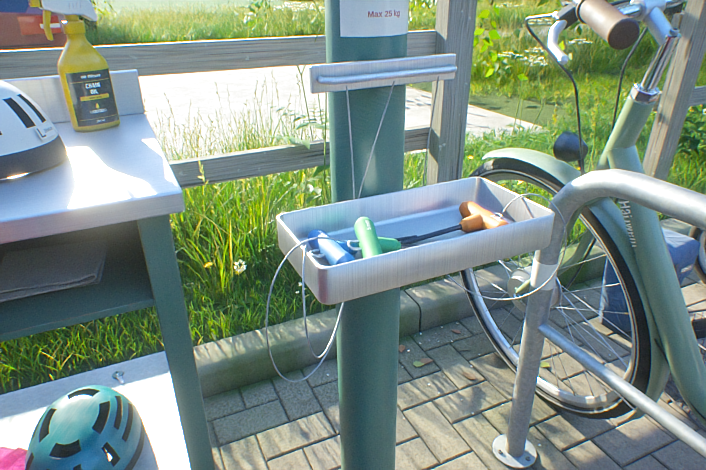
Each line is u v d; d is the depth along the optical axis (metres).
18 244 0.918
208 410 1.498
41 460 0.896
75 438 0.918
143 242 0.694
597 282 2.080
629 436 1.382
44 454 0.901
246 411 1.491
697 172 2.829
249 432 1.421
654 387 1.087
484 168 1.376
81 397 0.990
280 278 1.948
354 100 0.623
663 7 0.839
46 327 0.700
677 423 0.880
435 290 1.864
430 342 1.757
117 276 0.808
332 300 0.518
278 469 1.312
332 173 0.695
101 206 0.625
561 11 0.700
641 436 1.381
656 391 1.095
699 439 0.849
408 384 1.577
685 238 1.731
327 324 1.693
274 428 1.431
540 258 1.078
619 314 1.720
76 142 0.873
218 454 1.357
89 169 0.741
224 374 1.546
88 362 1.551
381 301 0.750
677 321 0.983
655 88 0.886
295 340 1.627
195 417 0.843
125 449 0.957
